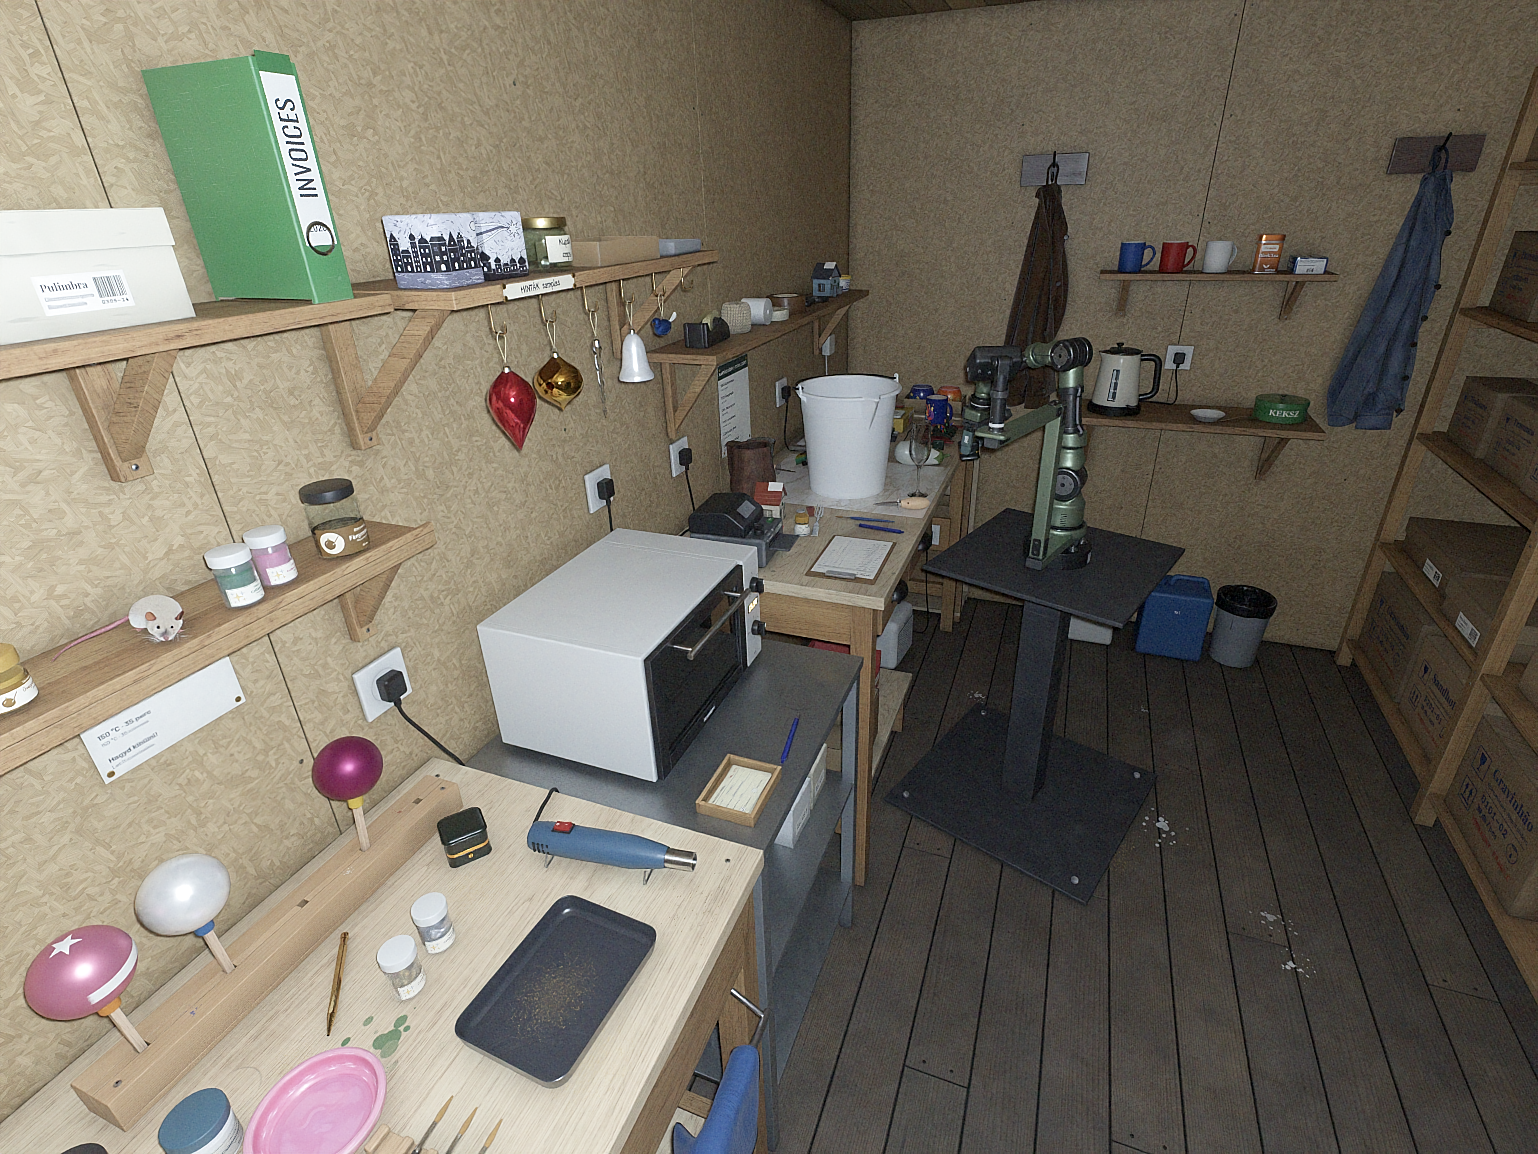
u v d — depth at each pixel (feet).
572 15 4.438
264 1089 2.609
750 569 4.918
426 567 3.956
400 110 3.453
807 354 9.041
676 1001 2.853
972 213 9.303
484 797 3.869
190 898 2.547
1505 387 7.392
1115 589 6.071
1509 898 5.842
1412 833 7.116
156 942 2.936
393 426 3.646
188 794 2.975
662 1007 2.834
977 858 6.991
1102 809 7.438
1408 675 8.100
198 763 2.995
